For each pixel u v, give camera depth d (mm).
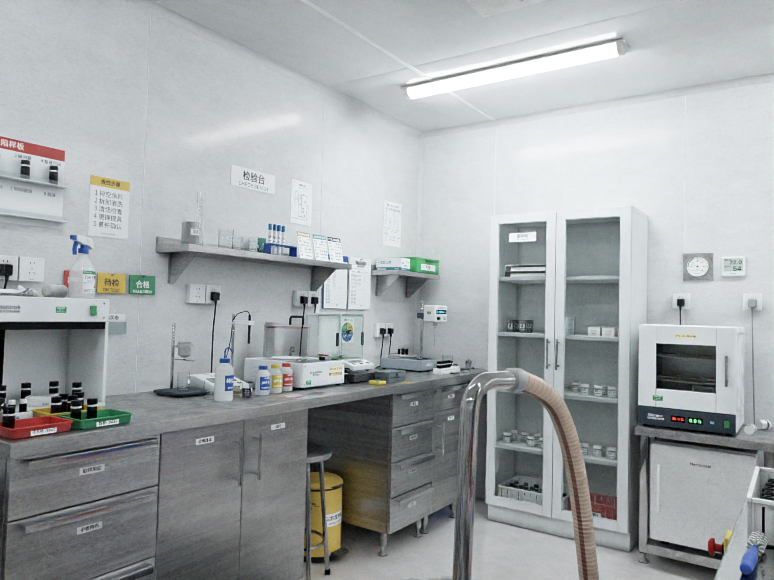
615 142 3678
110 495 1820
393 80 3446
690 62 3102
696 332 2910
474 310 4157
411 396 3117
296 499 2474
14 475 1601
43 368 2228
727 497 2793
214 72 2930
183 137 2785
